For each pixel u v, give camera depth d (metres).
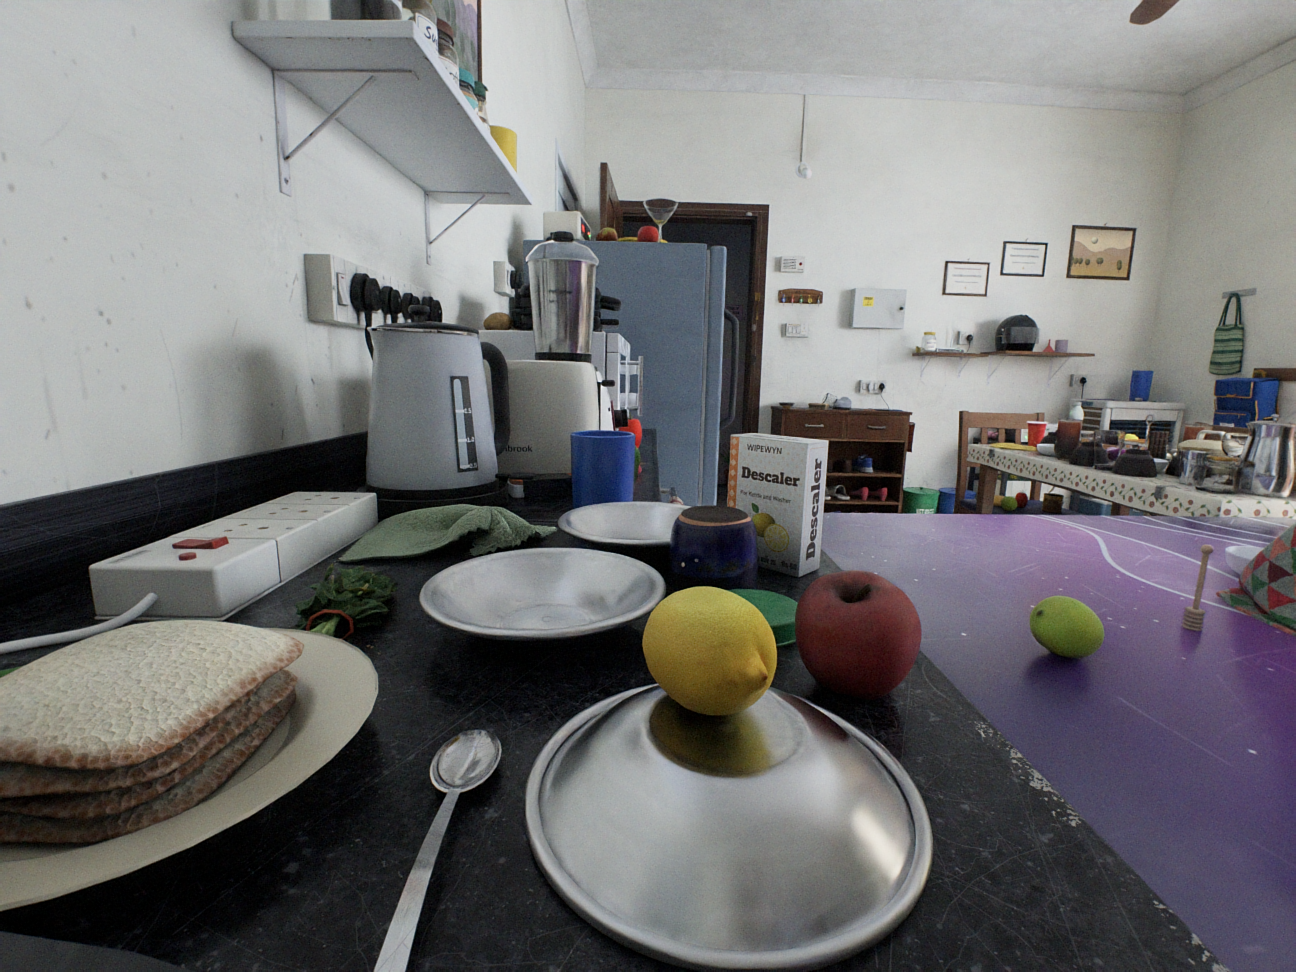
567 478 0.810
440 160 0.983
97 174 0.467
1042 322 3.922
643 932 0.170
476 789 0.236
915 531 1.184
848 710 0.299
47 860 0.173
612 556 0.452
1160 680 0.596
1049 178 3.759
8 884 0.162
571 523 0.568
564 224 1.849
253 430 0.672
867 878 0.187
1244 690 0.576
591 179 3.744
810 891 0.179
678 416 1.915
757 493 0.515
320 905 0.181
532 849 0.202
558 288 1.086
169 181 0.541
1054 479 2.037
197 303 0.582
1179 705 0.548
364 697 0.266
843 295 3.883
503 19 1.700
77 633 0.347
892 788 0.231
